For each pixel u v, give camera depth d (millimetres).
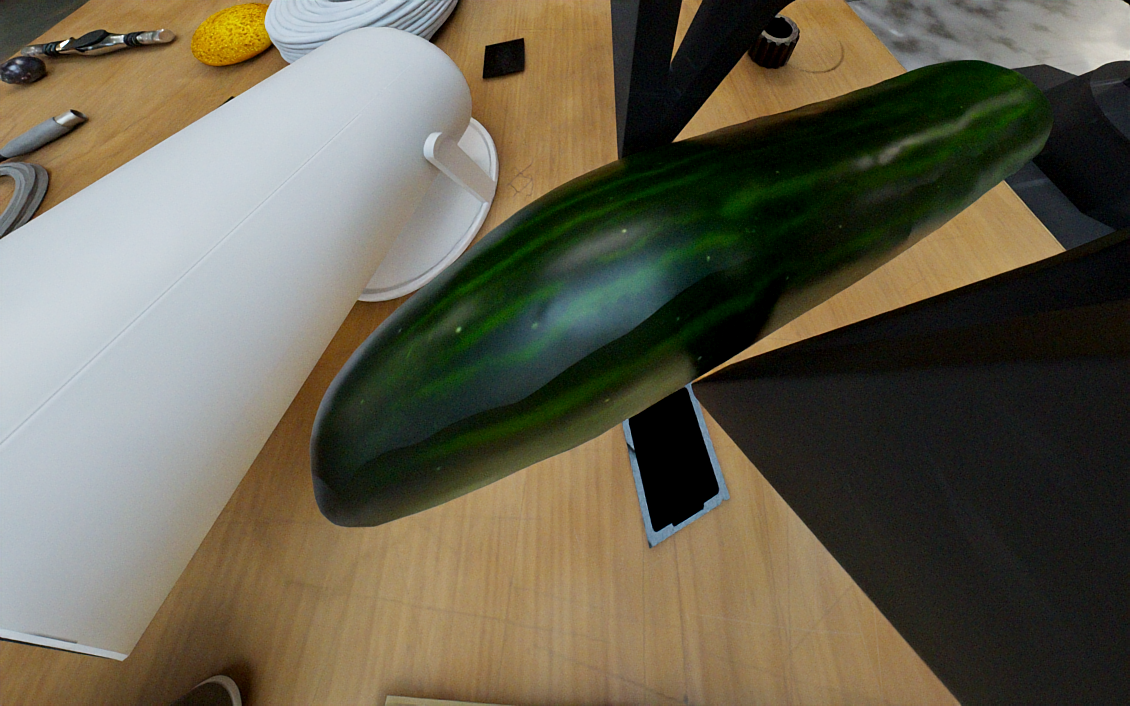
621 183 66
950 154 79
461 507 149
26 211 248
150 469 80
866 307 184
